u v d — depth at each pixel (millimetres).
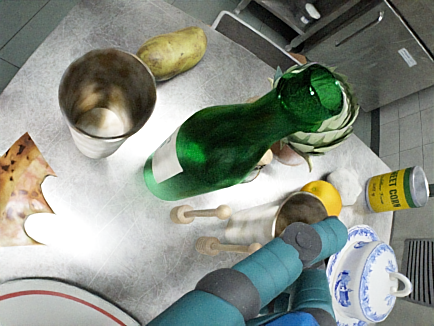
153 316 260
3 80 936
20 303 195
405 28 1144
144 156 298
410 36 1168
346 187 382
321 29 1543
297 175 393
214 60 370
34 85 252
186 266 292
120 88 245
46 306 204
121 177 282
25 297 196
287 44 1796
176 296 278
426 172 1430
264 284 80
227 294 73
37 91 253
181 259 291
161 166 228
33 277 214
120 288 253
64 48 275
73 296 213
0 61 944
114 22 312
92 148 219
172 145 202
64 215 244
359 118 2025
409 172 390
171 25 351
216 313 65
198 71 354
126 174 285
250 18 1689
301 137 287
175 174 208
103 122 281
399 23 1135
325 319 66
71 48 280
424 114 1602
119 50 200
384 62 1389
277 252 90
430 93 1615
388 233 492
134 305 254
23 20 1018
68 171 256
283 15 1520
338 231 103
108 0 314
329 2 1600
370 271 342
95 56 194
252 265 84
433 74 1300
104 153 244
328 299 78
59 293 208
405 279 322
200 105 344
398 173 414
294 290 94
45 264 223
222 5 1603
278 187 372
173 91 331
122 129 289
